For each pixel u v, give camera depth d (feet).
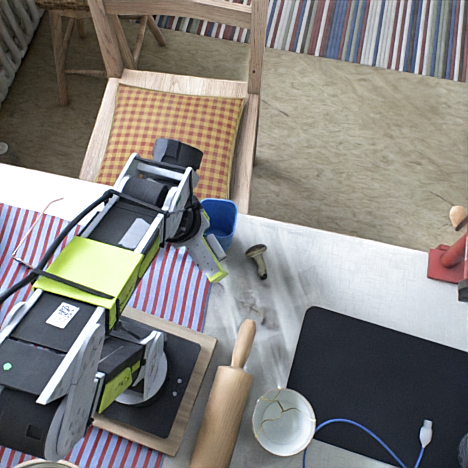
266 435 2.542
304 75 6.435
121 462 2.564
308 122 6.189
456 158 6.004
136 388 2.307
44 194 3.096
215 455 2.410
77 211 3.055
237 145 4.363
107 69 4.528
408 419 2.626
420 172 5.940
